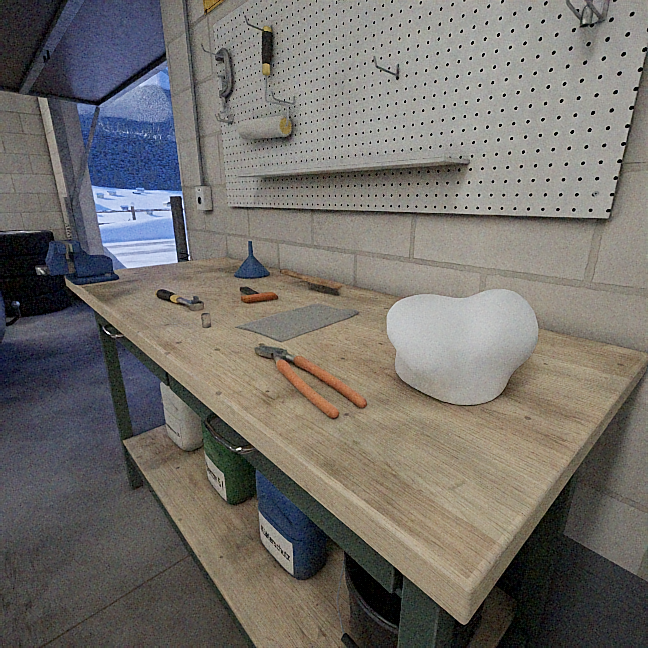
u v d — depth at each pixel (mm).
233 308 926
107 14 2078
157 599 1156
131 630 1073
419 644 407
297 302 975
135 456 1411
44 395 2346
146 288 1132
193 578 1218
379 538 325
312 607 891
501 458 395
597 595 811
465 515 325
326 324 801
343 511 357
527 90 686
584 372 584
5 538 1365
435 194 863
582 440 424
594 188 644
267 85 1213
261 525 1019
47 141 4188
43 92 3624
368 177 994
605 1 582
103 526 1412
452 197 835
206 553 1027
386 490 353
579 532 811
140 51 2581
